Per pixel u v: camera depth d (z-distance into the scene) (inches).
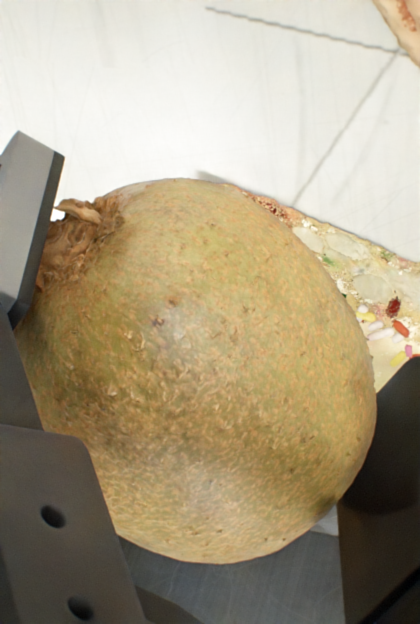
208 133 10.59
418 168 10.22
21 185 6.32
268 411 6.39
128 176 11.30
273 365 6.37
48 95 10.78
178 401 6.28
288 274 6.52
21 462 4.56
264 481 6.60
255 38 9.65
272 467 6.55
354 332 6.90
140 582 17.95
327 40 9.46
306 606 17.37
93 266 6.41
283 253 6.55
